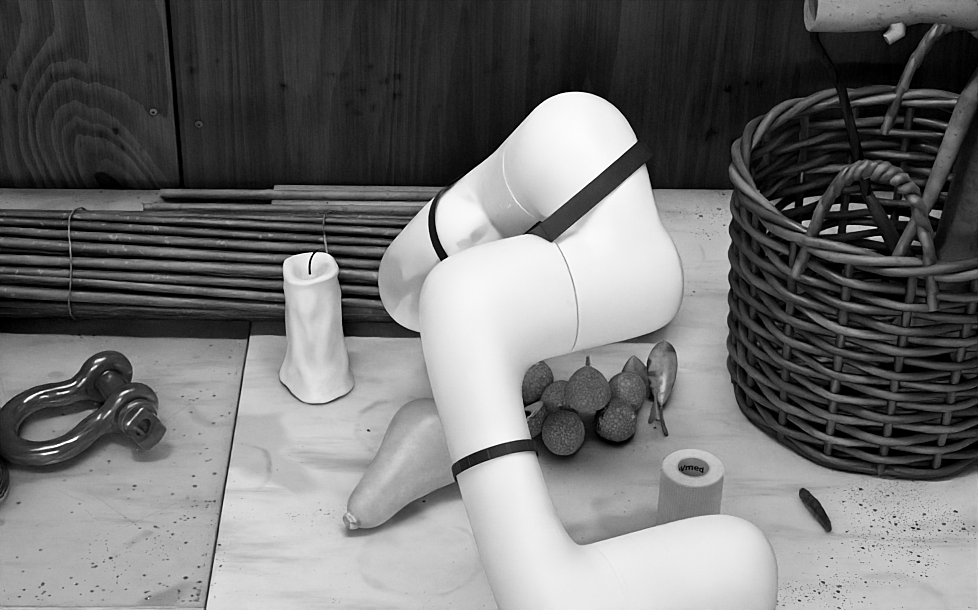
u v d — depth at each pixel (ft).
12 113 6.042
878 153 5.419
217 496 4.954
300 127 6.074
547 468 5.036
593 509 4.905
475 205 4.517
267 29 5.891
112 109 6.037
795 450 5.103
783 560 4.760
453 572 4.705
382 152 6.125
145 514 4.892
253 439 5.115
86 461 5.061
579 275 4.070
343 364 5.254
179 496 4.952
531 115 4.250
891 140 5.414
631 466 5.049
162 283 5.383
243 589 4.644
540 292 4.038
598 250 4.103
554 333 4.071
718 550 3.996
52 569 4.720
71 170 6.154
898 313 4.719
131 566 4.734
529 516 3.900
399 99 6.023
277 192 6.091
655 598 3.924
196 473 5.028
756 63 5.964
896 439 4.935
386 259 4.765
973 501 4.955
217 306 5.407
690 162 6.152
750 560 4.010
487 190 4.461
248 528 4.825
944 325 4.733
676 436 5.155
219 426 5.190
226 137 6.092
